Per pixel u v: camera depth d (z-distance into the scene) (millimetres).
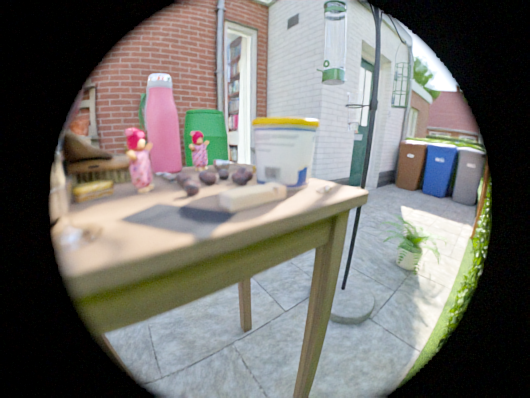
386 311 923
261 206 242
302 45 2133
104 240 150
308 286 1112
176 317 874
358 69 2334
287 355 726
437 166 2925
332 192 314
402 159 3381
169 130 416
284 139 287
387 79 2943
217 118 1978
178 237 162
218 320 877
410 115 6653
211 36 2140
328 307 408
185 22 1914
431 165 3001
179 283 194
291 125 279
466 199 2647
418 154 3138
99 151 316
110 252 135
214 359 698
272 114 2817
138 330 780
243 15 2266
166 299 189
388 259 1366
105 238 154
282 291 1072
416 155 3169
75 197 237
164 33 1833
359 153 3329
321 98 2092
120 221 187
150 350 699
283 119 274
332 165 2516
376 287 1096
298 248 299
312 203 258
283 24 2285
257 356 720
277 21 2355
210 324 853
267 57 2659
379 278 1171
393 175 3868
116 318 161
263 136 299
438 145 2825
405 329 810
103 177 359
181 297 199
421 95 6468
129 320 170
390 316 891
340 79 517
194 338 778
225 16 2144
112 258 128
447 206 2586
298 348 755
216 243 174
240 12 2229
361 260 1360
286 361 702
